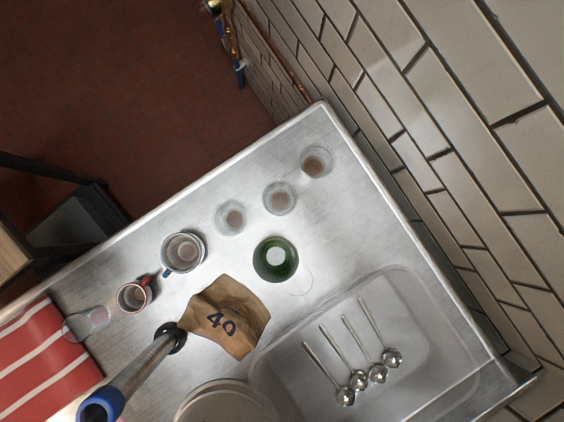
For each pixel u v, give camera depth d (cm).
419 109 51.3
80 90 166.5
